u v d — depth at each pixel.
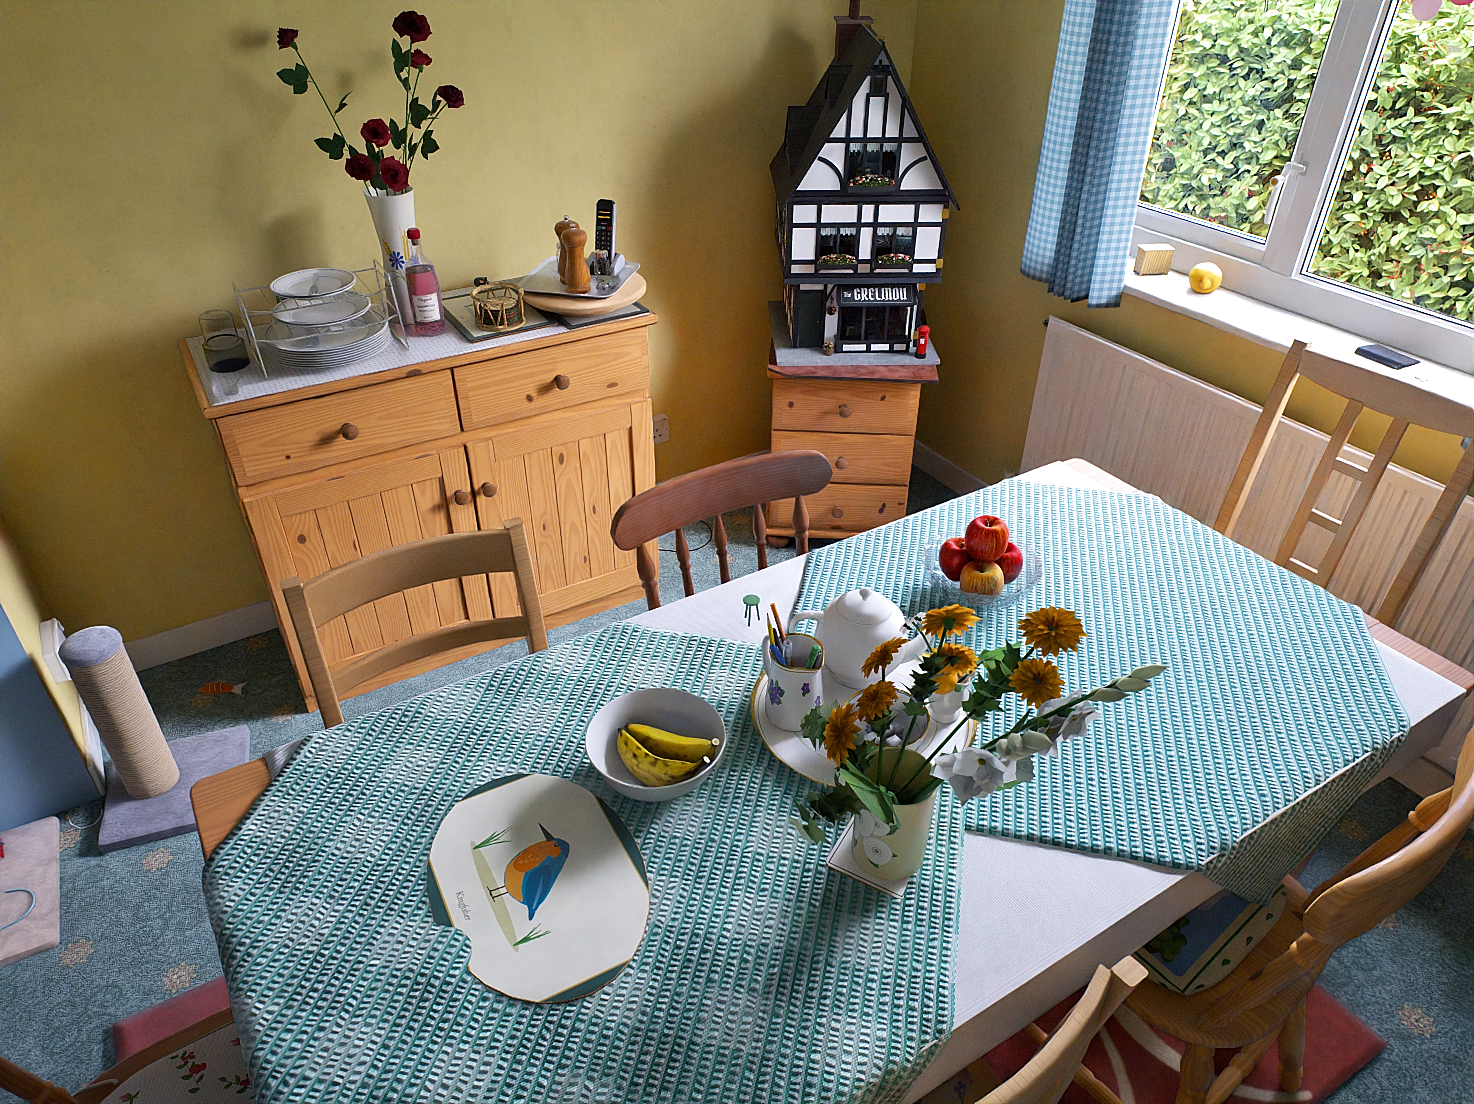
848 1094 1.040
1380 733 1.459
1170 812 1.344
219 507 2.627
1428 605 2.140
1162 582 1.764
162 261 2.284
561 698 1.523
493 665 2.742
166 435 2.471
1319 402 2.310
